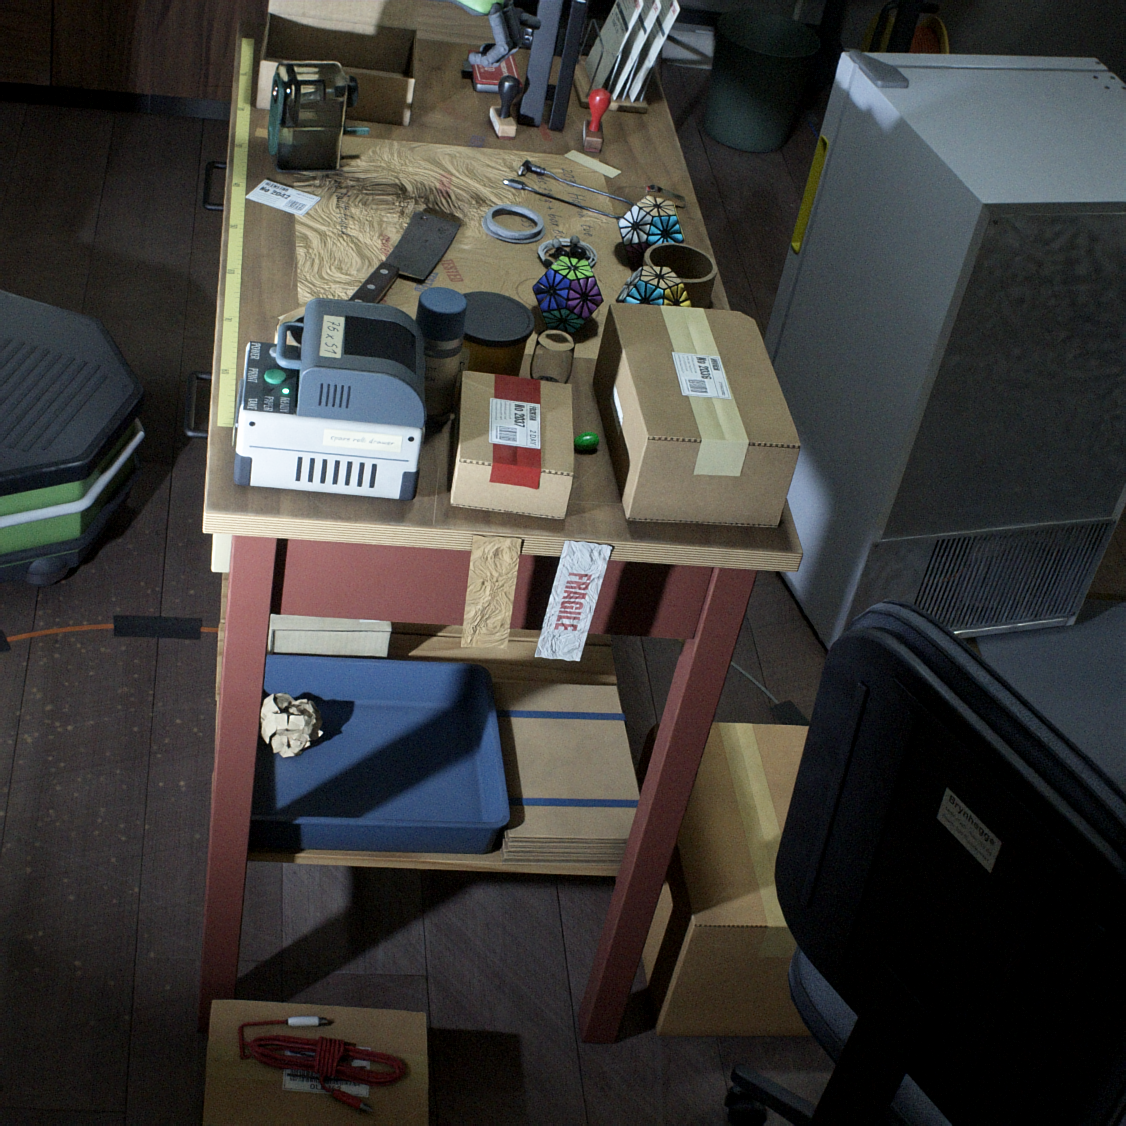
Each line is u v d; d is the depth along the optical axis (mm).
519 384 2039
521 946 2657
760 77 4431
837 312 3085
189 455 3351
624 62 2689
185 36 4069
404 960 2606
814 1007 2081
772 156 4575
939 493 3039
